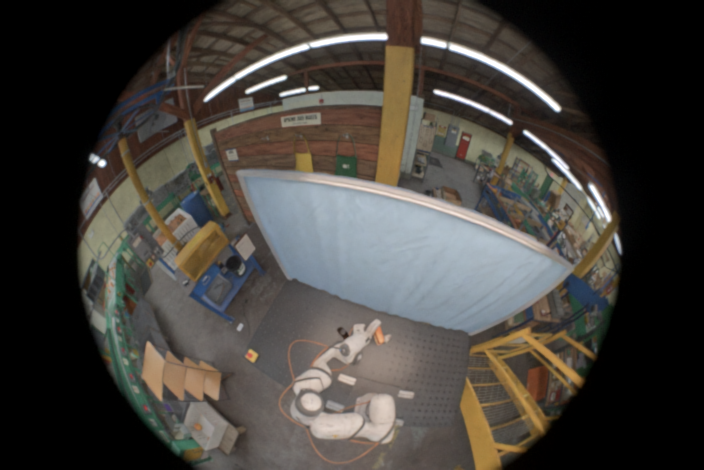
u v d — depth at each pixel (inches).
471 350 39.10
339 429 11.54
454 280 23.29
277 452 21.68
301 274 45.06
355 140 46.12
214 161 146.38
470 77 83.90
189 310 63.15
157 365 12.87
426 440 26.61
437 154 275.92
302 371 31.47
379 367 32.67
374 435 11.81
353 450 27.10
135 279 62.95
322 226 26.12
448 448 19.18
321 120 43.90
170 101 55.20
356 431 11.75
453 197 90.83
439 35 39.57
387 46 18.77
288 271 47.20
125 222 47.46
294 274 48.28
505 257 16.00
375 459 22.61
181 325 54.91
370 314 42.90
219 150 67.21
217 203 109.06
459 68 77.89
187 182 119.98
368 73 146.64
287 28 47.48
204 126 135.38
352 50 97.72
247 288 79.34
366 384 28.47
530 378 26.74
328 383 19.93
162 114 58.01
